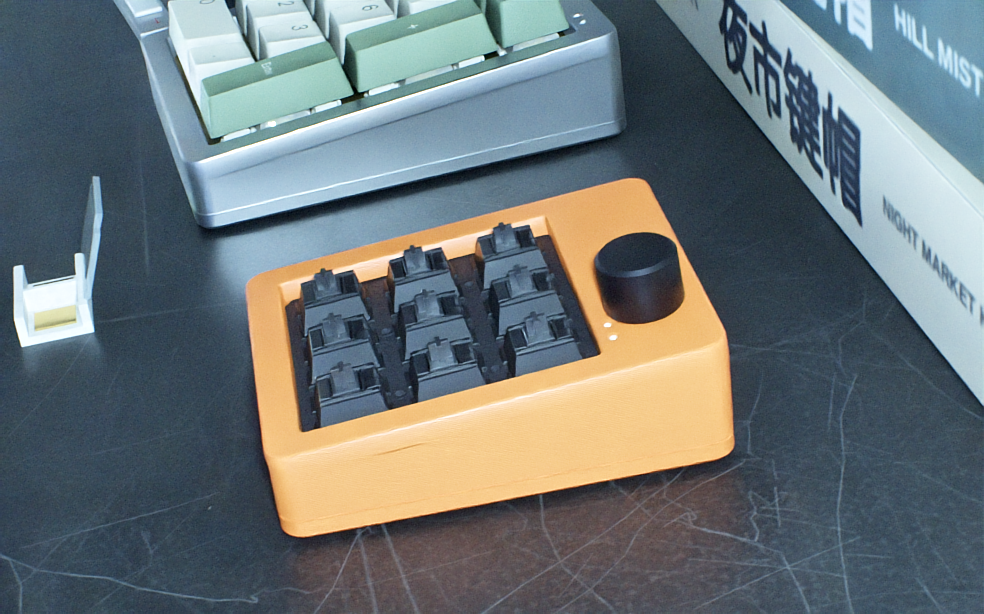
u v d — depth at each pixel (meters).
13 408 0.429
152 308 0.460
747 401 0.400
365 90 0.491
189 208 0.502
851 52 0.430
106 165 0.530
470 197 0.490
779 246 0.453
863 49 0.422
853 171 0.436
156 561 0.375
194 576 0.370
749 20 0.491
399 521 0.378
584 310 0.388
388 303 0.413
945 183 0.384
